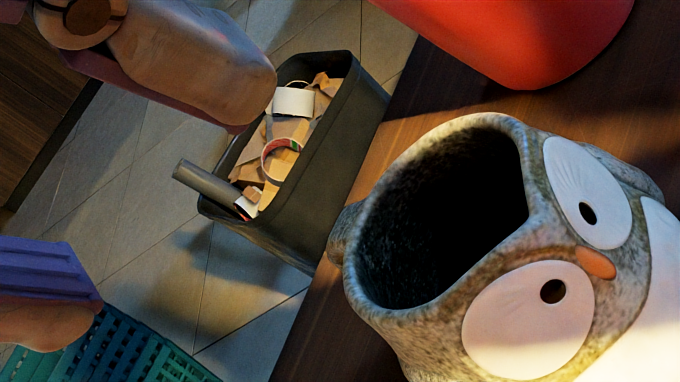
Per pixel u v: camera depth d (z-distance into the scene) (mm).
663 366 283
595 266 266
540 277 265
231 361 2549
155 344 2344
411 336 281
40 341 164
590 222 273
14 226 4524
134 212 3574
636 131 386
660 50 401
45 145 4649
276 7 3667
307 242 1835
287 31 3467
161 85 138
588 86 422
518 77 436
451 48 430
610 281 273
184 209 3275
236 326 2626
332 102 1811
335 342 452
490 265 264
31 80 4510
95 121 4506
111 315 2283
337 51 1906
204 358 2655
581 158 289
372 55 2909
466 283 266
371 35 2984
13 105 4485
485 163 327
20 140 4520
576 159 287
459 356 275
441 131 315
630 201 295
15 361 2451
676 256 292
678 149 365
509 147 312
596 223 275
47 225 4196
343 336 450
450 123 313
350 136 1846
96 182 4046
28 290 157
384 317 284
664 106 382
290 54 3341
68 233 3955
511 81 442
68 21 121
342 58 1912
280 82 2071
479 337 270
